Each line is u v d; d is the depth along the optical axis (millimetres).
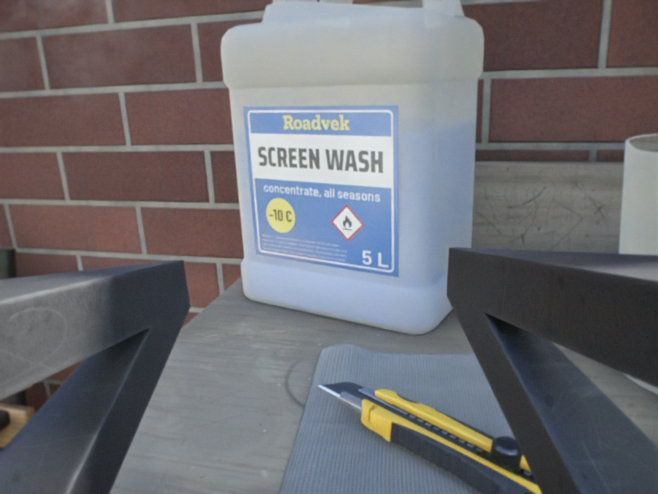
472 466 255
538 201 577
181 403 349
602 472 63
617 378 356
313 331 440
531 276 70
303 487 270
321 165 424
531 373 76
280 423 325
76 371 79
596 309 56
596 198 561
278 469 286
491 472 251
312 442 304
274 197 456
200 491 273
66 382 78
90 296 68
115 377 78
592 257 68
